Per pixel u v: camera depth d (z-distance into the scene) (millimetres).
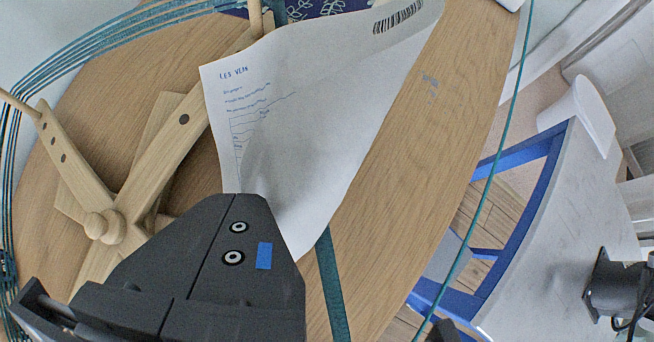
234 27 288
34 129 258
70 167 201
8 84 173
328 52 146
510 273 209
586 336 182
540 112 1262
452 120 268
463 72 283
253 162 138
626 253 205
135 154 235
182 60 277
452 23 300
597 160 235
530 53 477
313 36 152
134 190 199
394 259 238
